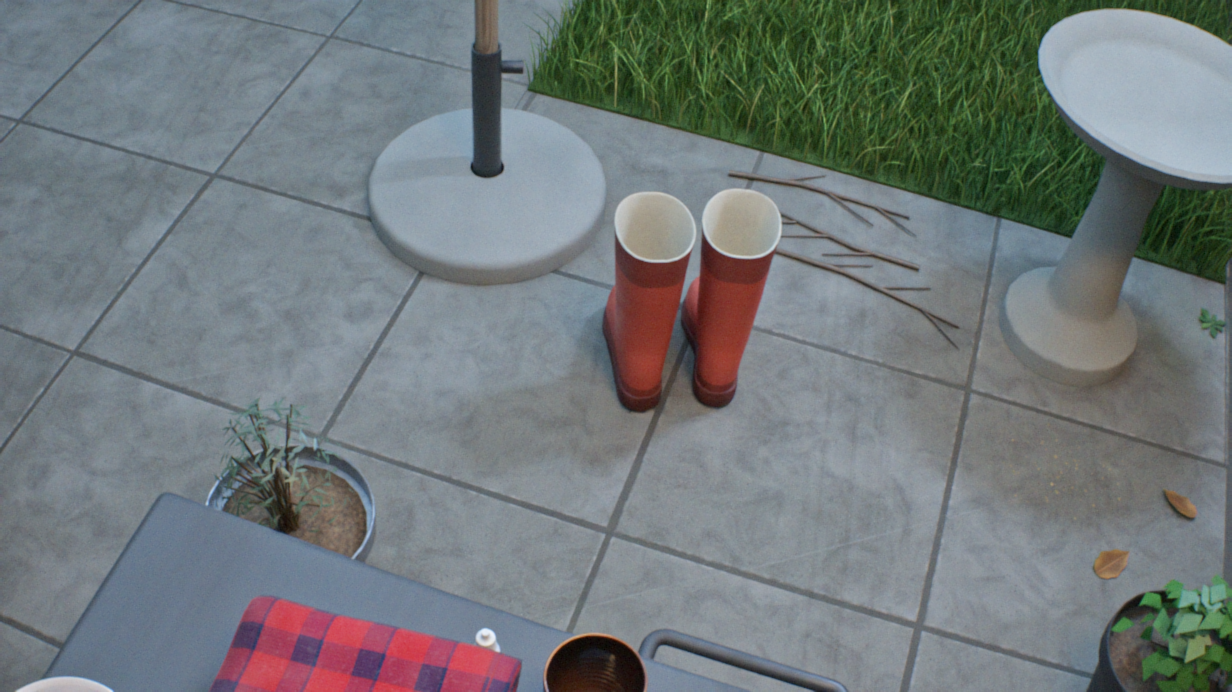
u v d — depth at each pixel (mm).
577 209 2227
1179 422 2059
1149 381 2115
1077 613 1808
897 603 1808
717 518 1888
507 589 1790
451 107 2477
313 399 1989
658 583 1810
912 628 1784
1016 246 2314
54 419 1929
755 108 2414
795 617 1786
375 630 998
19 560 1759
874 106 2517
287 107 2452
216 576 1138
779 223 1807
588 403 2018
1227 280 2296
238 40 2590
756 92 2445
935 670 1738
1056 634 1783
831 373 2085
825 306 2183
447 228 2171
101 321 2068
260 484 1586
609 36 2554
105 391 1973
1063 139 2413
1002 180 2374
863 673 1732
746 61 2534
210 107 2443
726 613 1784
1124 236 1941
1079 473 1978
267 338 2065
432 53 2586
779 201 2351
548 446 1959
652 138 2448
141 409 1955
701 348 1954
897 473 1960
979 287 2237
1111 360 2075
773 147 2436
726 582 1818
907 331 2157
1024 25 2706
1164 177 1676
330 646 988
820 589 1817
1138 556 1879
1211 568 1869
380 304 2129
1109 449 2013
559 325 2121
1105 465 1991
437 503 1877
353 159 2362
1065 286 2056
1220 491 1968
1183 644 1476
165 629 1098
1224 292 2274
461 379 2034
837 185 2392
